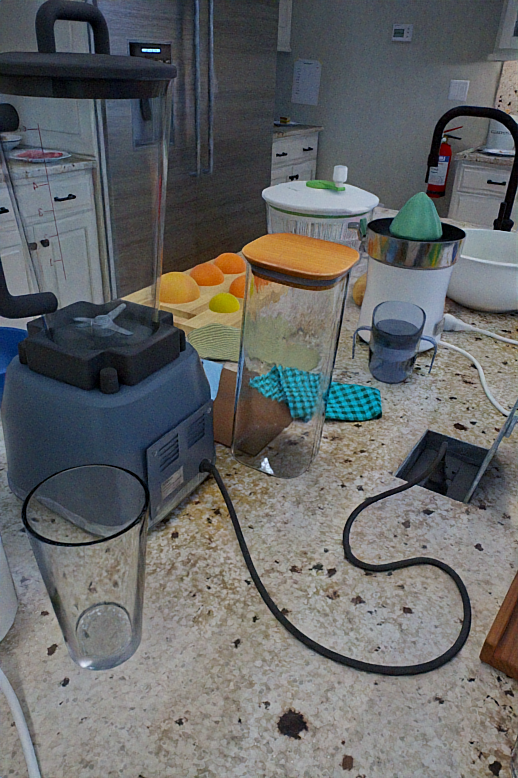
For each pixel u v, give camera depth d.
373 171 4.145
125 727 0.430
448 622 0.522
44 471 0.574
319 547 0.595
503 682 0.473
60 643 0.488
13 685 0.454
